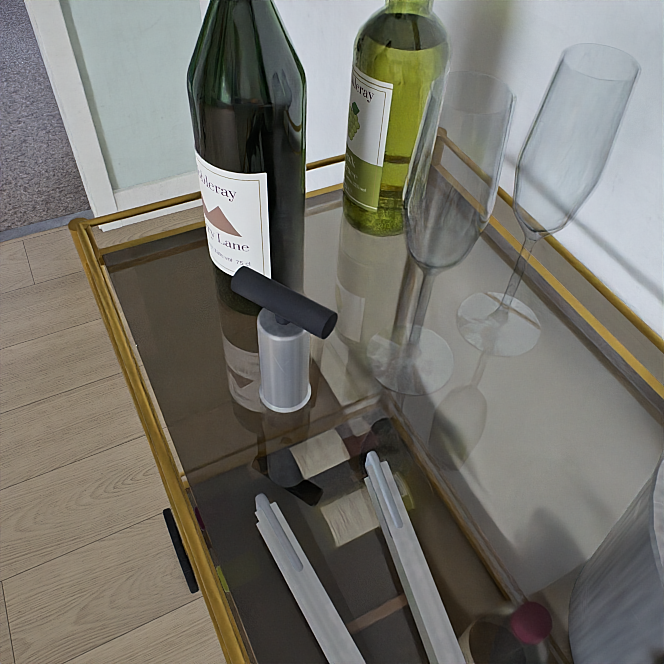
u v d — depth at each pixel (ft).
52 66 4.322
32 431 4.182
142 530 3.781
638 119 1.543
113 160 5.111
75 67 4.397
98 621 3.438
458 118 2.199
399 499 1.240
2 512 3.811
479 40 1.970
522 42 1.808
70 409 4.307
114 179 5.241
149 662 3.319
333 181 3.382
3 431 4.171
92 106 4.711
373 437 2.834
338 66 2.894
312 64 3.142
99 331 4.767
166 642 3.386
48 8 4.057
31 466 4.017
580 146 1.738
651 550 0.819
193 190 5.637
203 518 2.673
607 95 1.602
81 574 3.596
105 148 5.003
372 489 1.308
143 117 4.964
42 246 5.341
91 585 3.559
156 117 5.016
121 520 3.814
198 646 3.381
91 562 3.643
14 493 3.893
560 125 1.780
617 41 1.525
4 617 3.428
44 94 6.915
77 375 4.493
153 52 4.633
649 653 0.843
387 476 1.271
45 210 5.647
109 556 3.670
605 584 0.983
